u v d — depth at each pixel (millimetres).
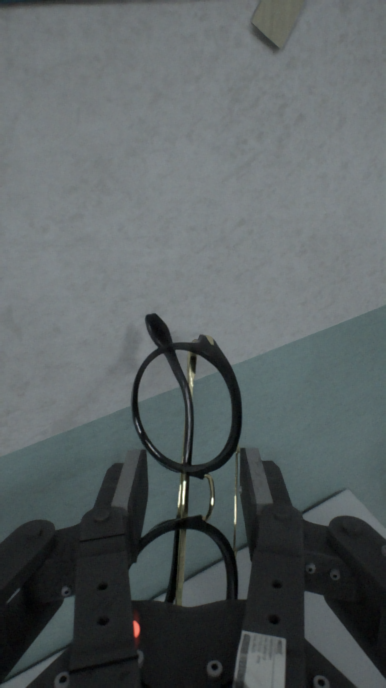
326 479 412
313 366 291
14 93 130
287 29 156
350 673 317
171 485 289
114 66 138
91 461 237
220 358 182
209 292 211
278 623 85
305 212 212
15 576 105
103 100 142
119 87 142
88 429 223
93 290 180
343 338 290
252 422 293
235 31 150
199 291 208
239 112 167
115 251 175
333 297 261
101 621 88
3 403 189
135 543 136
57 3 123
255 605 89
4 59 124
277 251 218
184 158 167
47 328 179
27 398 194
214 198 183
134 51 139
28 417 200
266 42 157
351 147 203
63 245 163
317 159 198
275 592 92
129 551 134
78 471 237
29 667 337
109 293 184
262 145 180
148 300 196
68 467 231
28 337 177
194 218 184
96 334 193
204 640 88
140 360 214
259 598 91
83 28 129
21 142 138
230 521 362
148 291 193
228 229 196
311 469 382
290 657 76
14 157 139
